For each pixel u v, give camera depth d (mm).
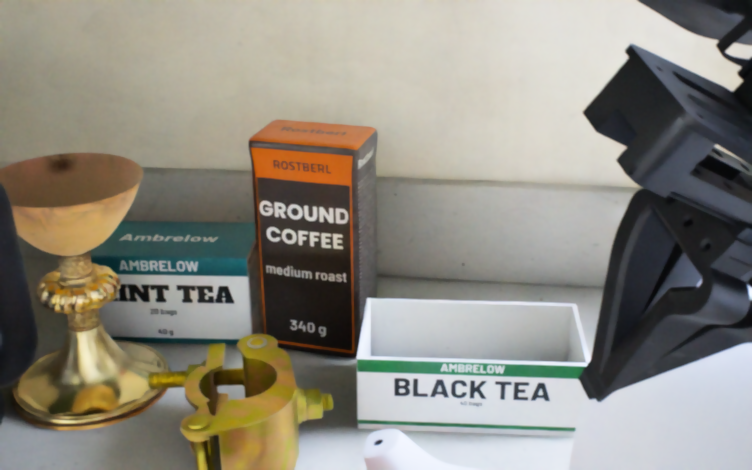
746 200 288
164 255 718
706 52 750
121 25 812
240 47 805
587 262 816
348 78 801
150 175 844
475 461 604
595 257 813
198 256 715
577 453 427
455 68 785
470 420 628
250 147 674
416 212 821
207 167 853
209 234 753
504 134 801
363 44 788
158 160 857
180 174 840
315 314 712
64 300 632
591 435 421
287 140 667
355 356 718
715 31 373
